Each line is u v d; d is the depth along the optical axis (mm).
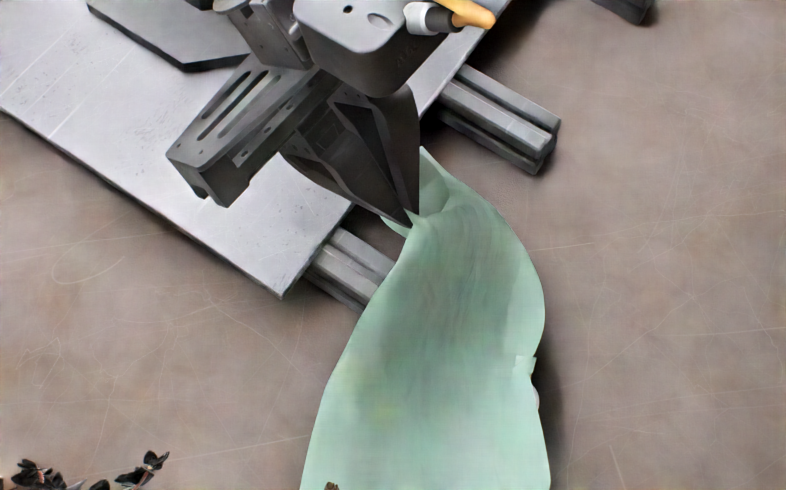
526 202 708
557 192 711
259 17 460
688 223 700
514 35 771
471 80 716
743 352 658
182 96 703
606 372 652
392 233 697
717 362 655
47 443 634
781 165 720
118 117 695
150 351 660
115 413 642
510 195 710
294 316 670
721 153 724
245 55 709
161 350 660
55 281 682
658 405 643
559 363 655
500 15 780
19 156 725
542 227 699
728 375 651
